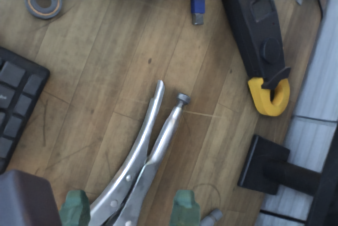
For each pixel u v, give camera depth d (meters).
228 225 0.408
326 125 0.443
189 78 0.336
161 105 0.320
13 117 0.222
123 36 0.285
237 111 0.386
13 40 0.233
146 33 0.298
